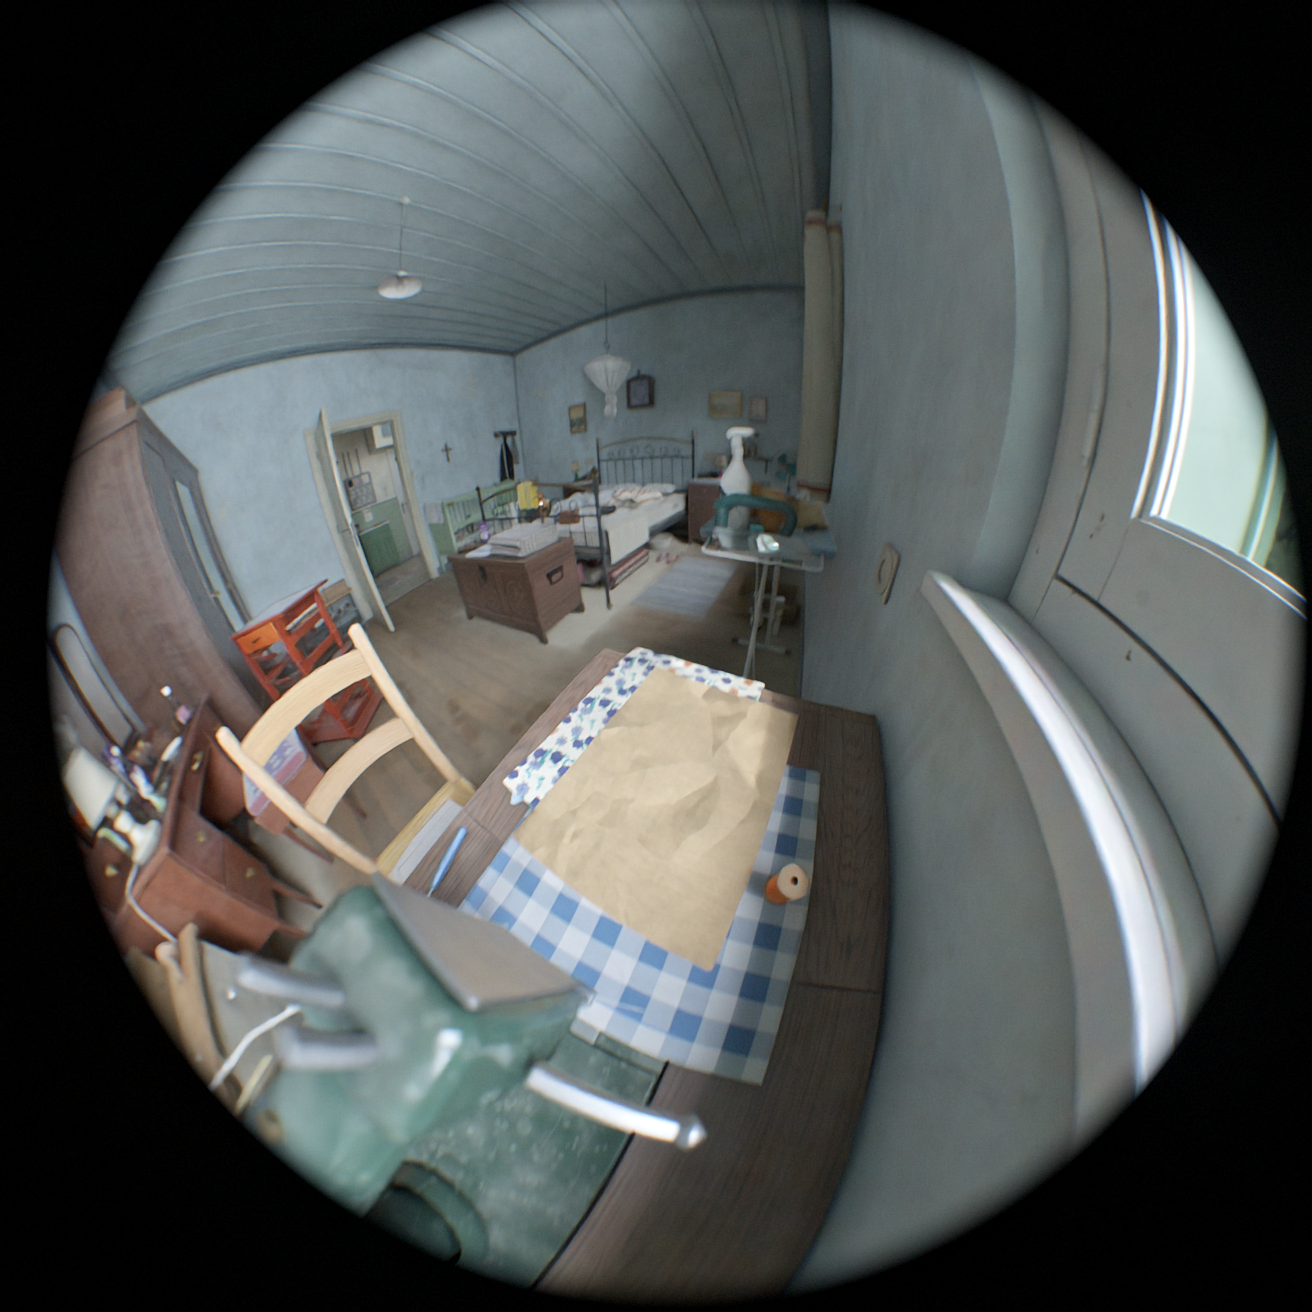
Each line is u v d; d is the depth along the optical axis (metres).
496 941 0.074
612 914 0.186
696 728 0.361
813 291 0.716
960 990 0.060
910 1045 0.059
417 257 0.623
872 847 0.220
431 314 1.331
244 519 0.771
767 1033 0.106
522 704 1.407
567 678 1.575
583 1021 0.113
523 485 1.869
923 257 0.137
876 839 0.226
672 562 2.938
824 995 0.123
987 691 0.124
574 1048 0.095
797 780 0.295
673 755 0.329
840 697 0.616
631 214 0.857
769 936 0.171
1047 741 0.068
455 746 1.154
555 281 1.515
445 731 1.218
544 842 0.236
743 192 0.645
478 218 0.561
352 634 0.342
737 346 2.258
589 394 3.080
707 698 0.403
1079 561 0.091
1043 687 0.091
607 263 1.399
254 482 0.768
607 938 0.170
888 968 0.130
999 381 0.109
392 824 0.775
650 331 2.412
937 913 0.118
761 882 0.211
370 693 1.254
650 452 3.242
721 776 0.304
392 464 3.391
